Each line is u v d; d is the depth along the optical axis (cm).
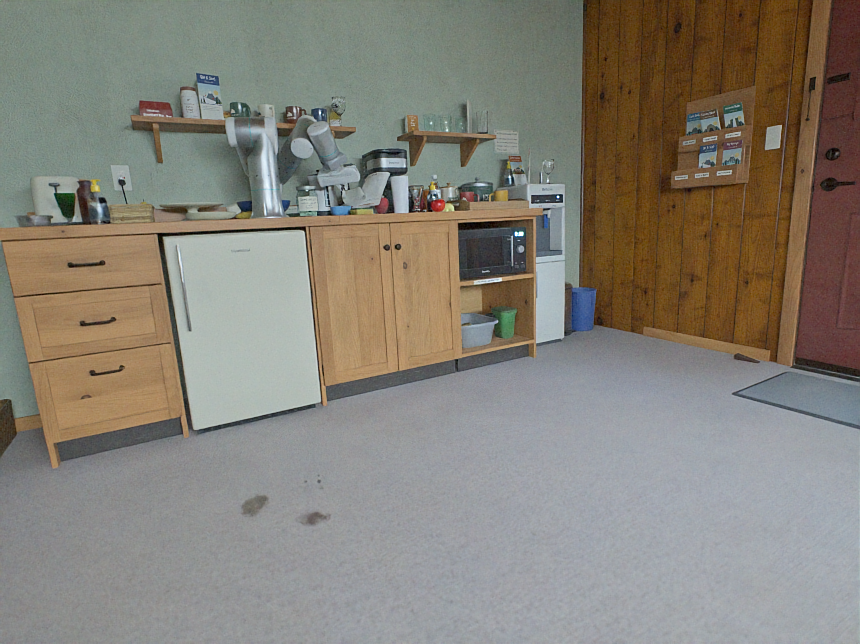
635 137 321.8
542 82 334.6
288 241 207.9
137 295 185.8
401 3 277.2
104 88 216.7
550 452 176.7
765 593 107.9
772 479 152.5
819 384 228.0
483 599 110.0
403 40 281.2
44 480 173.7
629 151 327.2
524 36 321.7
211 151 241.4
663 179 308.4
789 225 250.5
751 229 266.7
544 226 313.0
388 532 135.4
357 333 234.1
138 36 219.9
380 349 241.5
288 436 200.7
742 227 271.2
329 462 177.0
